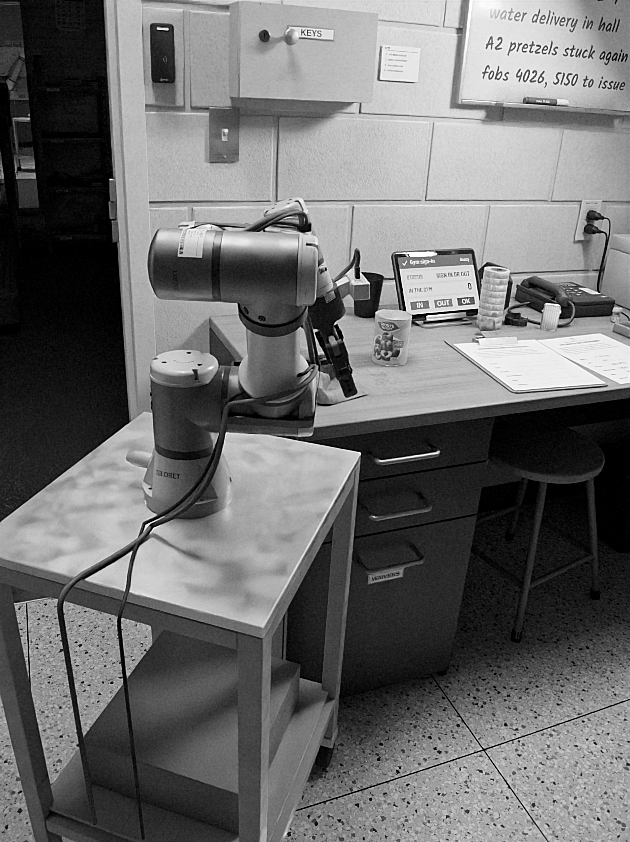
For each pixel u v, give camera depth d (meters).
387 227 1.806
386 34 1.595
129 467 1.073
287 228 0.922
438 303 1.753
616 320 1.853
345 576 1.230
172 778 1.069
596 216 1.972
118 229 1.605
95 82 5.265
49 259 5.303
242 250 0.708
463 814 1.366
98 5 5.139
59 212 5.669
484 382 1.422
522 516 2.368
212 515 0.966
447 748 1.509
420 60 1.650
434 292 1.751
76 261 5.279
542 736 1.546
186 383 0.891
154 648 1.299
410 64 1.640
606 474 2.182
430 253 1.753
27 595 1.880
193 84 1.495
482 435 1.383
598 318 1.887
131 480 1.039
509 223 1.935
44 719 1.522
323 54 1.480
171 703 1.185
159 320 1.693
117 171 1.547
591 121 1.890
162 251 0.706
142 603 0.813
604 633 1.860
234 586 0.833
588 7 1.725
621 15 1.767
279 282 0.713
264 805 0.930
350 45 1.492
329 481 1.065
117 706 1.172
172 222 1.606
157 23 1.401
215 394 0.902
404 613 1.523
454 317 1.760
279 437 1.188
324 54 1.481
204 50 1.474
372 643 1.527
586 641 1.830
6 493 2.338
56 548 0.880
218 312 1.739
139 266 1.609
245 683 0.816
